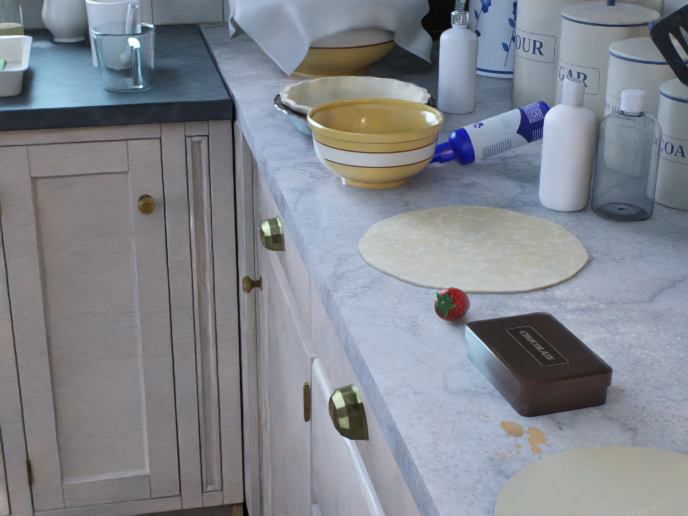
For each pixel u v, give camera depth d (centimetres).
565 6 177.1
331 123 158.7
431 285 122.6
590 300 120.1
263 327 196.8
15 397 208.2
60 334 206.3
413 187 152.6
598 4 169.0
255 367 205.8
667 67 150.3
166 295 206.8
